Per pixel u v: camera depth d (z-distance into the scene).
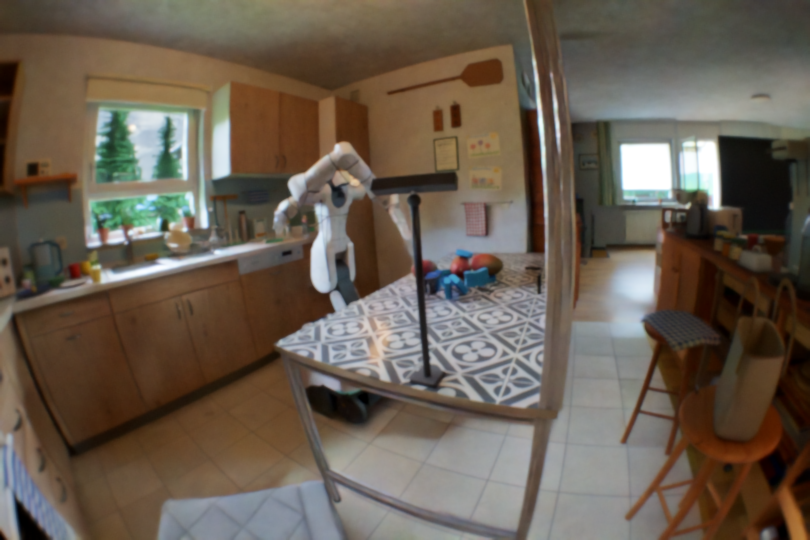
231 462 0.980
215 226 1.970
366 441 1.267
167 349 1.246
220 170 1.957
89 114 1.102
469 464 1.105
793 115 2.748
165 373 1.203
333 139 2.666
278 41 1.946
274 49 2.057
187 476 0.801
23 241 0.649
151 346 1.155
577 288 2.749
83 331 0.787
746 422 0.359
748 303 1.042
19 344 0.415
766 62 1.655
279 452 1.120
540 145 2.723
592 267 4.213
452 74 2.671
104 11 0.764
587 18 1.841
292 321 2.177
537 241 2.858
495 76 2.494
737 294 1.079
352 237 2.879
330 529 0.571
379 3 1.691
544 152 0.438
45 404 0.475
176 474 0.785
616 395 1.419
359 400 1.384
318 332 0.881
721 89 2.710
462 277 1.377
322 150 2.740
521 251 2.638
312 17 1.724
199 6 1.207
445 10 1.845
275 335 2.014
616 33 1.999
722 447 0.378
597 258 4.732
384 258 3.257
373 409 1.531
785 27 1.016
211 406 1.368
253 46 1.918
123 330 1.012
